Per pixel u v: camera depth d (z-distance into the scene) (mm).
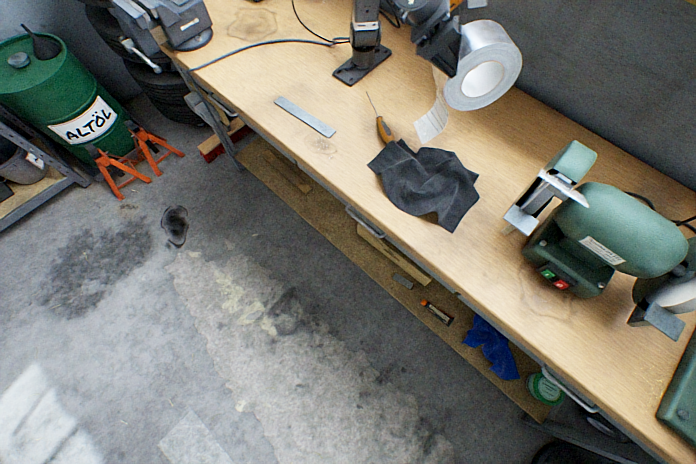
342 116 867
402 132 849
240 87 905
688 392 584
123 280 1580
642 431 584
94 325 1493
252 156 1691
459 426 1352
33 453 1291
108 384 1396
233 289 1572
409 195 746
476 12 862
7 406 1356
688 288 523
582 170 532
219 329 1497
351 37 835
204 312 1526
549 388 1204
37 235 1668
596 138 850
